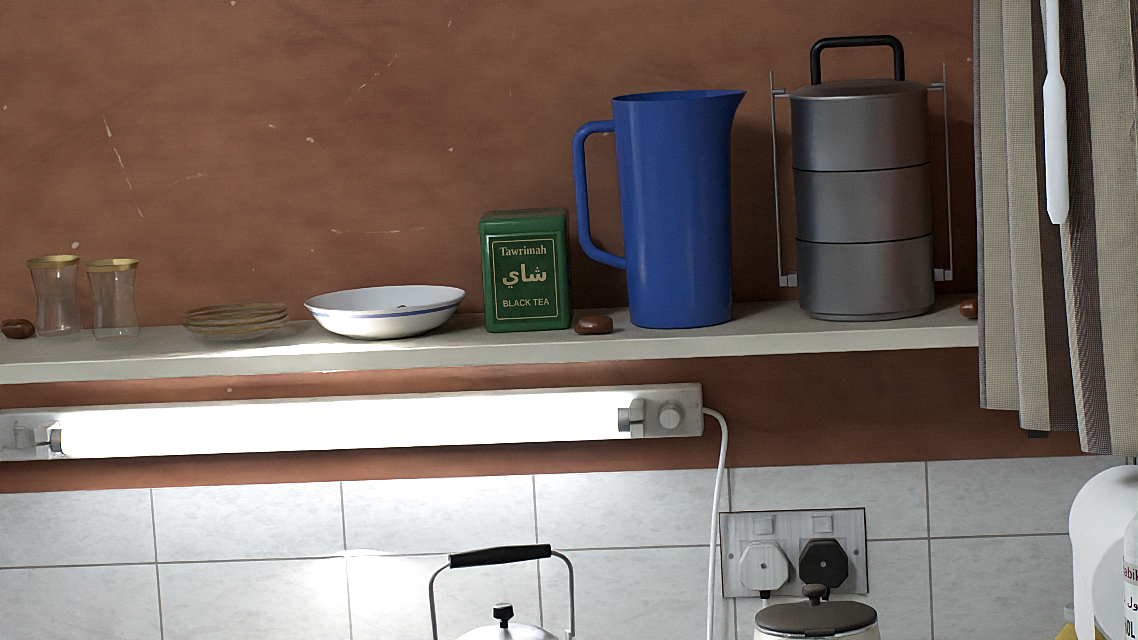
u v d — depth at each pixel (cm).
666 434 298.0
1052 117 214.7
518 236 285.5
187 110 301.1
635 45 295.8
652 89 296.3
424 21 297.4
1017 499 298.7
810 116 280.1
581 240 285.6
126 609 309.4
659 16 295.1
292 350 283.6
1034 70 224.2
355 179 300.5
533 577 304.7
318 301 293.4
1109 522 215.6
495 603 305.5
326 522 305.9
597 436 298.7
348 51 298.6
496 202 299.5
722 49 295.0
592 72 296.6
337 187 300.8
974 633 301.2
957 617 301.1
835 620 281.5
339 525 305.8
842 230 279.9
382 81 298.8
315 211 301.4
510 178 299.0
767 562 299.3
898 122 278.6
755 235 297.5
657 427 298.0
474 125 298.6
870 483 299.9
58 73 301.8
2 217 304.6
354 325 284.4
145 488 307.4
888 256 279.9
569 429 295.0
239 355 282.9
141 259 303.9
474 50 297.4
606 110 297.1
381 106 299.2
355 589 306.7
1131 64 212.7
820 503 300.7
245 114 300.6
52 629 310.5
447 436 296.4
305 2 298.3
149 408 302.9
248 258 302.8
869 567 301.2
